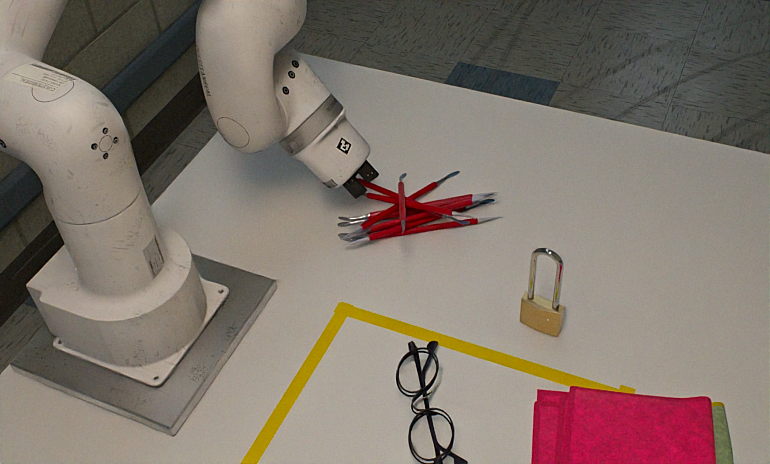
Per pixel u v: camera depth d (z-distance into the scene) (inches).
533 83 96.59
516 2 108.54
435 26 105.90
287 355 33.34
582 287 34.77
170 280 31.63
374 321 34.22
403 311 34.50
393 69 100.17
